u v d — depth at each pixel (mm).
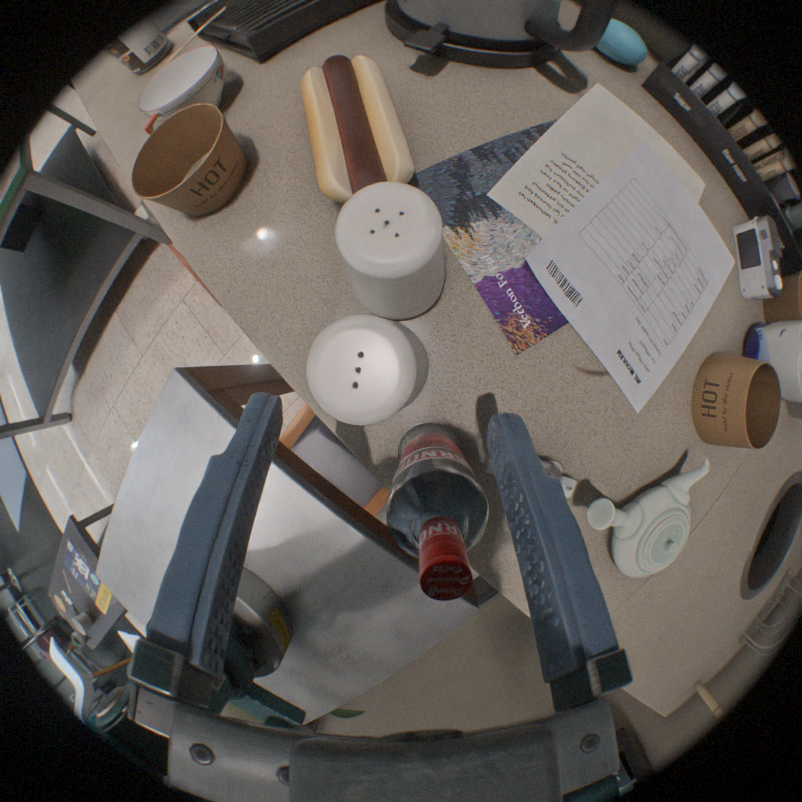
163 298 1164
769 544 290
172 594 59
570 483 225
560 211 222
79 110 1055
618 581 248
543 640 73
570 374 234
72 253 924
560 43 147
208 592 63
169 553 311
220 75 180
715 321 224
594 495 242
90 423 1231
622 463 239
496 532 247
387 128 182
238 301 238
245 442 103
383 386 139
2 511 1387
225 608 68
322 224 231
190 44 209
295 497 297
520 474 108
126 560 317
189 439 297
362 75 178
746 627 252
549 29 143
